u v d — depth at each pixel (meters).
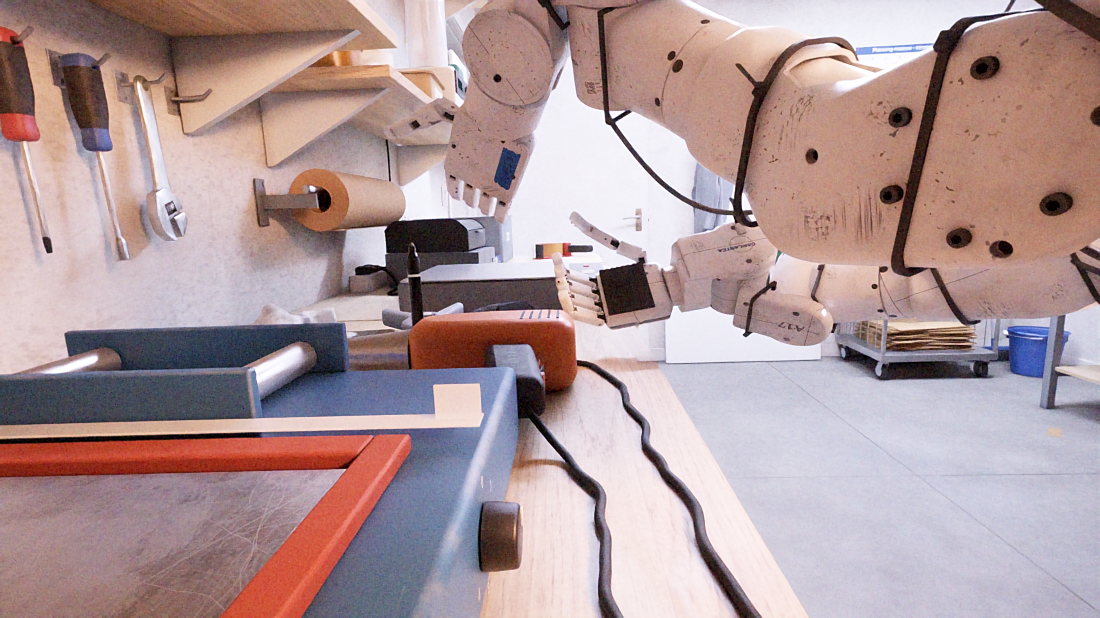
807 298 0.624
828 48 0.307
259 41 0.801
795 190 0.274
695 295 0.679
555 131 3.639
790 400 3.105
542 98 0.493
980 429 2.635
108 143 0.646
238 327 0.395
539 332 0.537
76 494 0.222
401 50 1.963
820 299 0.626
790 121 0.272
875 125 0.234
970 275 0.522
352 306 1.153
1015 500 2.017
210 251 0.885
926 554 1.728
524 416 0.432
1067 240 0.195
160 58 0.791
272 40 0.800
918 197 0.228
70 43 0.650
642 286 0.700
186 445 0.253
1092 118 0.181
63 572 0.172
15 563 0.178
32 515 0.207
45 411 0.285
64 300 0.630
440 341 0.544
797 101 0.271
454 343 0.543
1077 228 0.192
